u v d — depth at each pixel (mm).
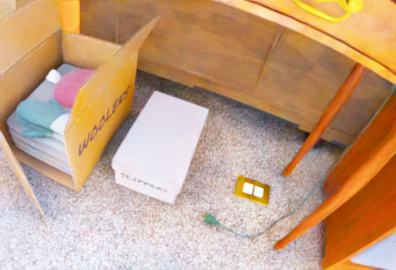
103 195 774
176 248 717
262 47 857
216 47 908
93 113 676
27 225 638
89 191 769
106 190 782
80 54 885
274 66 897
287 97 970
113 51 845
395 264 635
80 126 624
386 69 313
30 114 664
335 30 303
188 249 721
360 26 286
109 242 685
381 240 527
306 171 1021
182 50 948
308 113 987
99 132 768
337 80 847
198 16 833
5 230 600
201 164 932
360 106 886
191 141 826
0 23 540
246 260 739
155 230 737
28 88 775
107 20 921
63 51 895
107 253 659
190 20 852
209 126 1060
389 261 629
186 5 813
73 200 737
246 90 999
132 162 728
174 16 855
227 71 965
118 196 786
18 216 641
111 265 638
